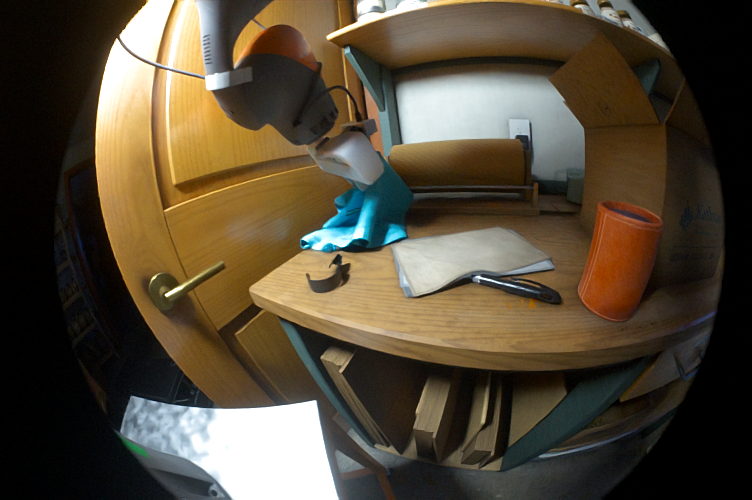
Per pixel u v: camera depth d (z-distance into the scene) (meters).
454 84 0.617
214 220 0.299
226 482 0.069
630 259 0.099
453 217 0.472
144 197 0.166
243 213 0.359
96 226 1.448
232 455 0.112
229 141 0.308
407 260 0.298
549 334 0.140
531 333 0.148
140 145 0.140
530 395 0.447
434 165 0.519
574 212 0.380
